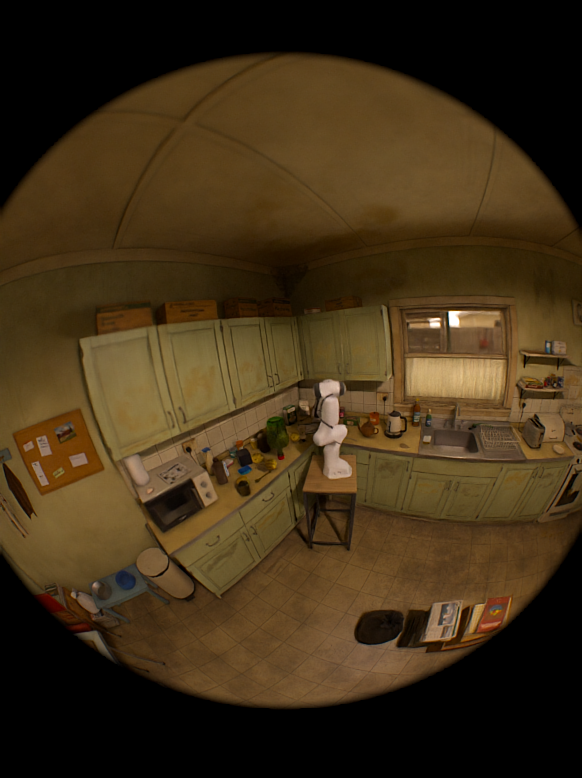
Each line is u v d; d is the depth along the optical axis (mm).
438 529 1234
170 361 1077
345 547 1407
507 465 830
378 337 1614
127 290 1040
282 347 1900
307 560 1335
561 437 502
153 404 998
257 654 398
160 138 225
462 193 492
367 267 1754
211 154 415
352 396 2245
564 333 512
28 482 397
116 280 958
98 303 887
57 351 689
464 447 1404
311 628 642
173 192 590
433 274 1382
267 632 622
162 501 880
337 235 1396
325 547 1454
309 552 1424
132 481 982
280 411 2404
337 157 499
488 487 945
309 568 1244
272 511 1411
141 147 225
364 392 2143
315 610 810
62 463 669
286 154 487
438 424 1667
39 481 479
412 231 1182
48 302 579
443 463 1217
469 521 1088
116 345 816
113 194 399
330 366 1978
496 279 979
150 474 1078
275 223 1147
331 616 729
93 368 716
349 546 1344
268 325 1735
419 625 325
